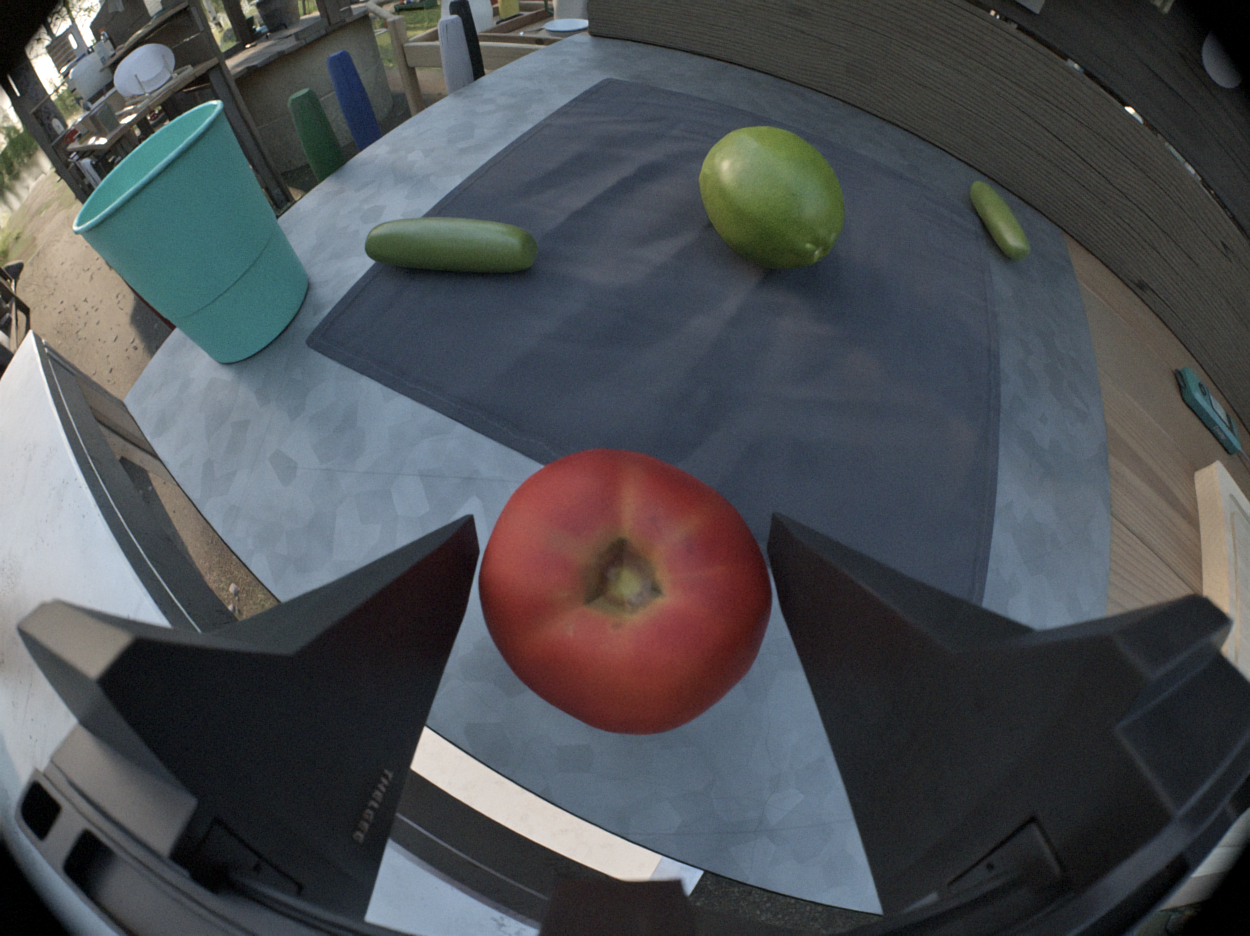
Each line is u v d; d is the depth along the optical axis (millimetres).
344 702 50
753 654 83
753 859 100
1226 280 143
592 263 180
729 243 170
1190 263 167
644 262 182
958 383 166
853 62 247
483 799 577
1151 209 170
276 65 1138
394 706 62
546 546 80
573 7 674
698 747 114
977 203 221
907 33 202
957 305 187
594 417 152
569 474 87
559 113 238
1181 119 97
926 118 254
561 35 626
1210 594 121
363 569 67
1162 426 174
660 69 281
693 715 79
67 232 1814
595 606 79
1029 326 189
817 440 152
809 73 275
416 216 195
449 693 117
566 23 652
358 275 179
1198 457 168
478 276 176
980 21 160
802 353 166
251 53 1148
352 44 1338
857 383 162
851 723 62
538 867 105
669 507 84
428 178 210
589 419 151
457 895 75
